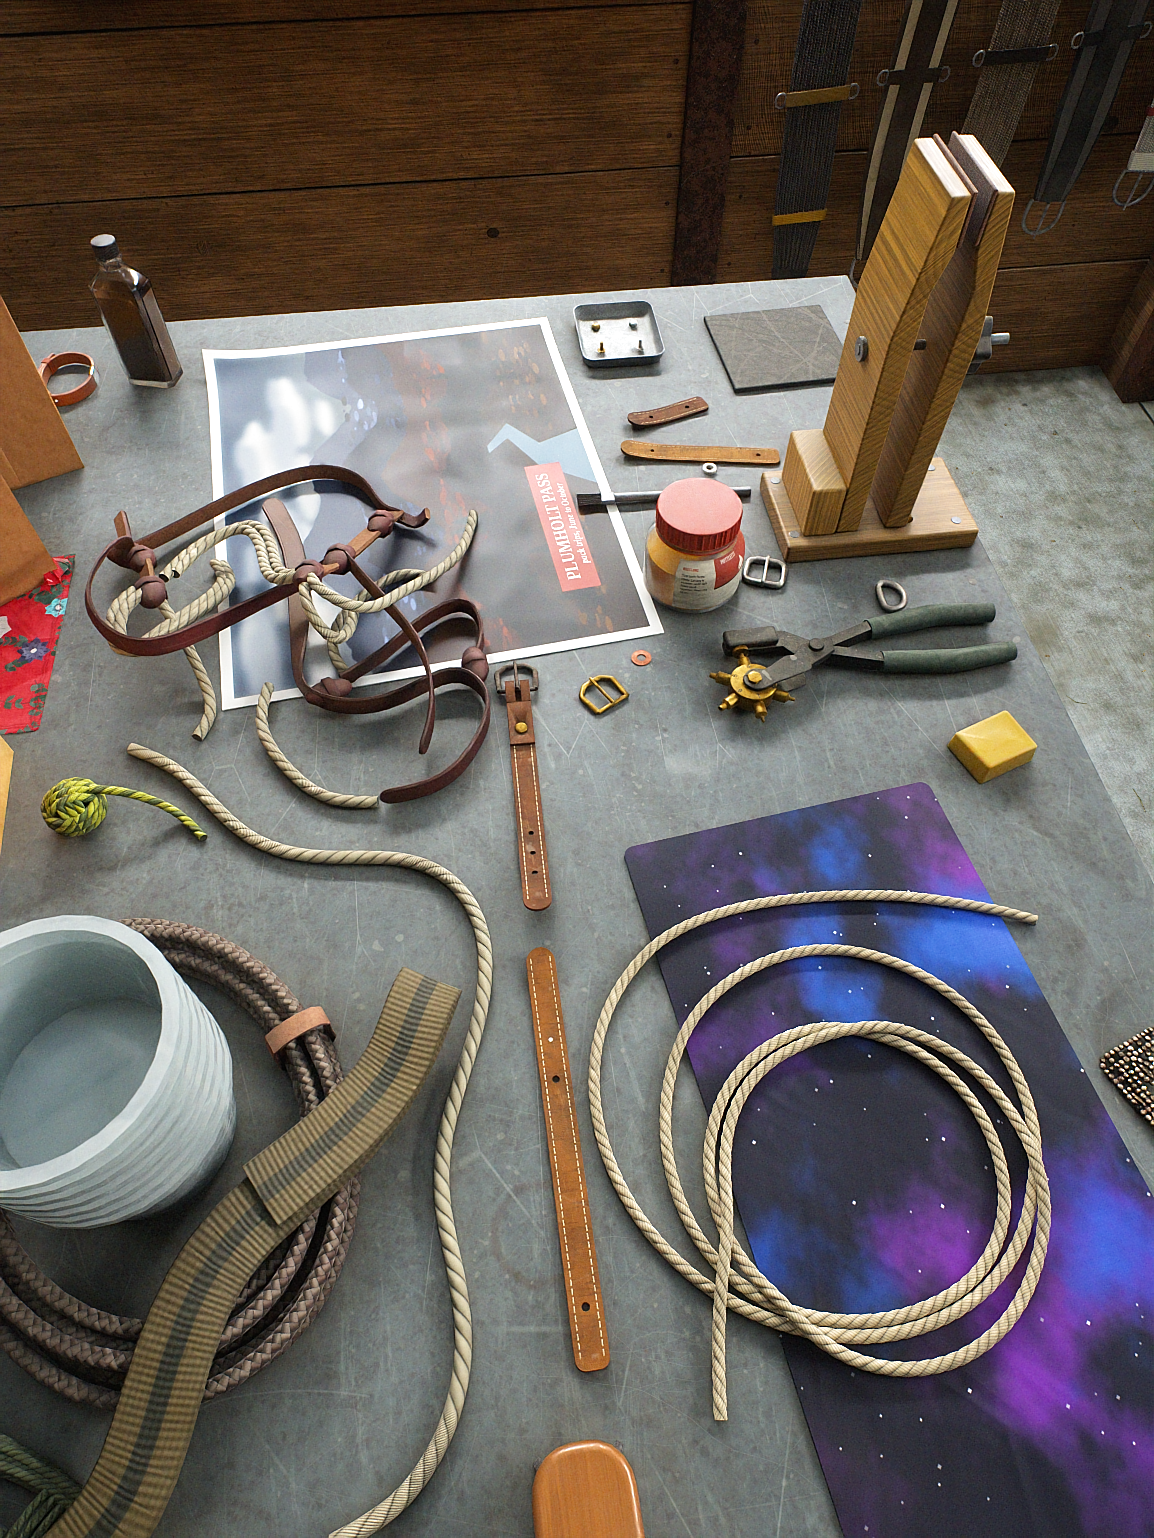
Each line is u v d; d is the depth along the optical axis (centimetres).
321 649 81.5
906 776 74.7
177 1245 56.7
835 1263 55.9
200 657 81.2
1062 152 208.4
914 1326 53.6
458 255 217.9
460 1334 53.4
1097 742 193.7
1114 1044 63.2
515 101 194.6
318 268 216.5
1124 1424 51.7
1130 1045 63.2
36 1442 51.4
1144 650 206.9
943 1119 60.3
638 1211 57.1
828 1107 60.7
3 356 85.0
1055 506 231.6
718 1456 51.1
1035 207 225.1
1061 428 247.6
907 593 85.2
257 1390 52.7
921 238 67.2
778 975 65.5
